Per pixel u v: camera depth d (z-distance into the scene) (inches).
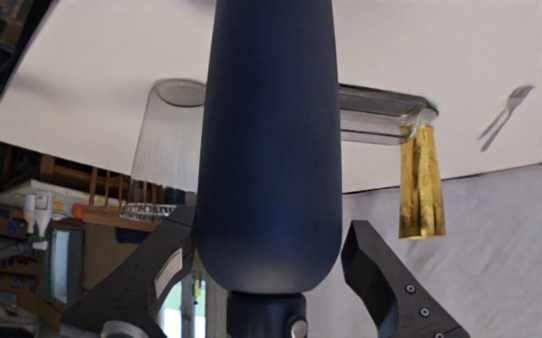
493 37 10.44
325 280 38.74
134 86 15.81
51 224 180.31
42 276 165.53
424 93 15.40
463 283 29.12
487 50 11.30
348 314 36.36
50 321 163.57
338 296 37.37
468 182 31.46
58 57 12.88
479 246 29.12
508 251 26.60
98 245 135.12
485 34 10.38
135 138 23.23
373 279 6.10
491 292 26.86
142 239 112.01
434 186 17.96
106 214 56.60
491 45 10.93
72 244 142.46
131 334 3.86
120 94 16.62
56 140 24.00
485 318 26.54
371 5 9.98
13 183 72.14
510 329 24.22
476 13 9.42
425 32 10.94
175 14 10.78
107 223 56.42
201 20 11.15
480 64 12.33
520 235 26.03
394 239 35.21
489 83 13.69
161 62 13.78
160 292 5.68
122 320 4.45
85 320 4.29
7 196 72.58
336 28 11.34
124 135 22.66
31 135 22.90
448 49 11.71
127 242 117.71
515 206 27.03
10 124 20.56
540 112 15.79
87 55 12.94
